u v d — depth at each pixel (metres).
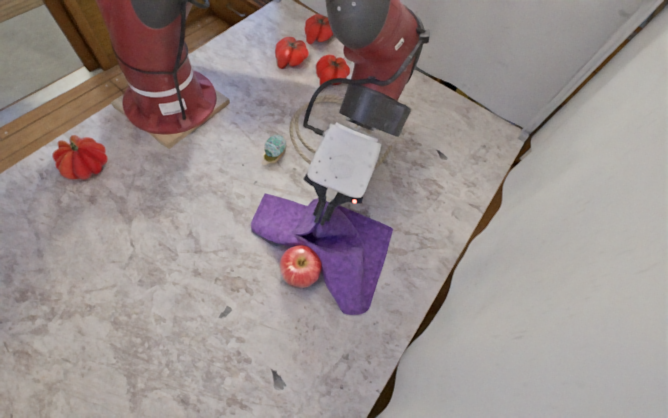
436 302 1.575
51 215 0.672
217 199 0.724
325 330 0.620
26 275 0.614
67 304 0.598
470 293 0.558
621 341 0.205
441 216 0.758
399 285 0.674
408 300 0.661
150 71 0.653
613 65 0.663
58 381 0.543
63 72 2.009
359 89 0.516
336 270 0.611
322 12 1.057
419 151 0.841
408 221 0.744
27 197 0.685
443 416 0.374
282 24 1.022
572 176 0.457
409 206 0.763
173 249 0.663
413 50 0.479
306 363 0.591
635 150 0.350
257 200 0.732
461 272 0.657
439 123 0.892
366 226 0.724
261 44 0.971
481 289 0.523
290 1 1.081
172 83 0.704
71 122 1.852
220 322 0.609
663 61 0.456
